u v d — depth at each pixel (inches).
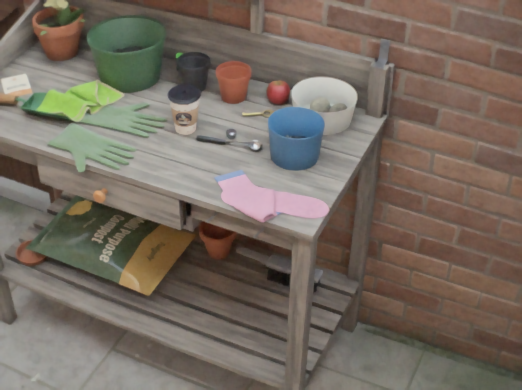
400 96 87.63
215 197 77.76
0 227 124.46
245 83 88.07
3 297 106.20
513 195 88.19
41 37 94.16
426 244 97.70
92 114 87.75
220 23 90.98
